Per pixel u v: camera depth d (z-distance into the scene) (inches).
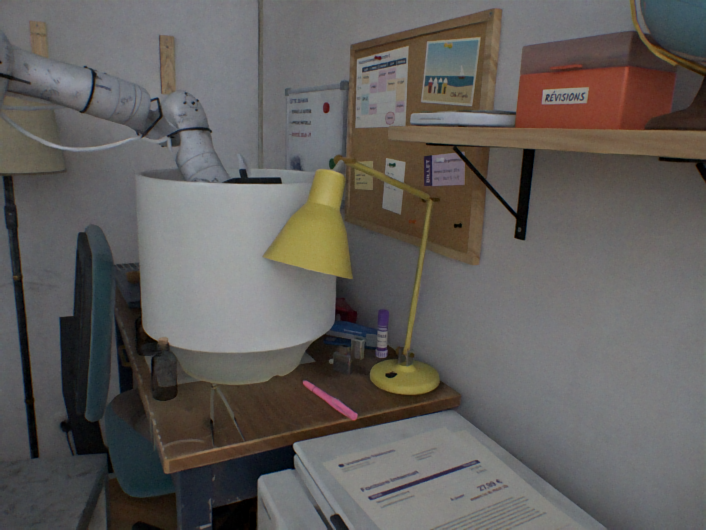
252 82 73.26
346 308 49.61
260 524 30.99
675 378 25.80
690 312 24.96
